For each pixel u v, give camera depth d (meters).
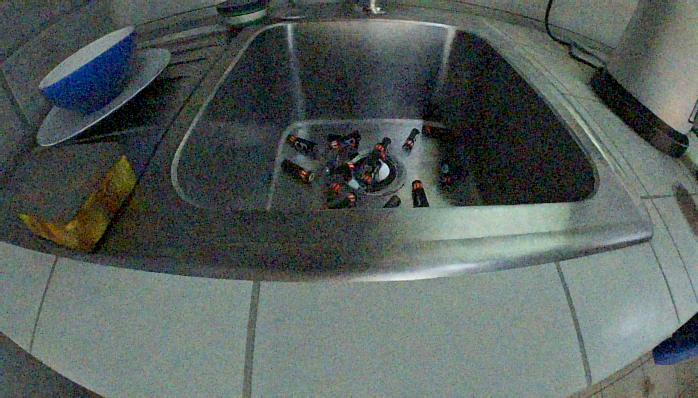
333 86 0.426
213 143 0.221
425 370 0.095
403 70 0.408
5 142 0.180
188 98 0.214
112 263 0.114
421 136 0.452
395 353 0.100
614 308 0.102
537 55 0.322
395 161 0.410
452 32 0.360
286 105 0.431
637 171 0.175
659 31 0.148
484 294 0.115
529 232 0.133
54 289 0.099
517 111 0.281
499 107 0.318
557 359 0.091
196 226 0.132
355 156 0.415
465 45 0.365
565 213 0.141
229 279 0.118
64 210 0.093
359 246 0.128
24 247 0.110
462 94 0.411
